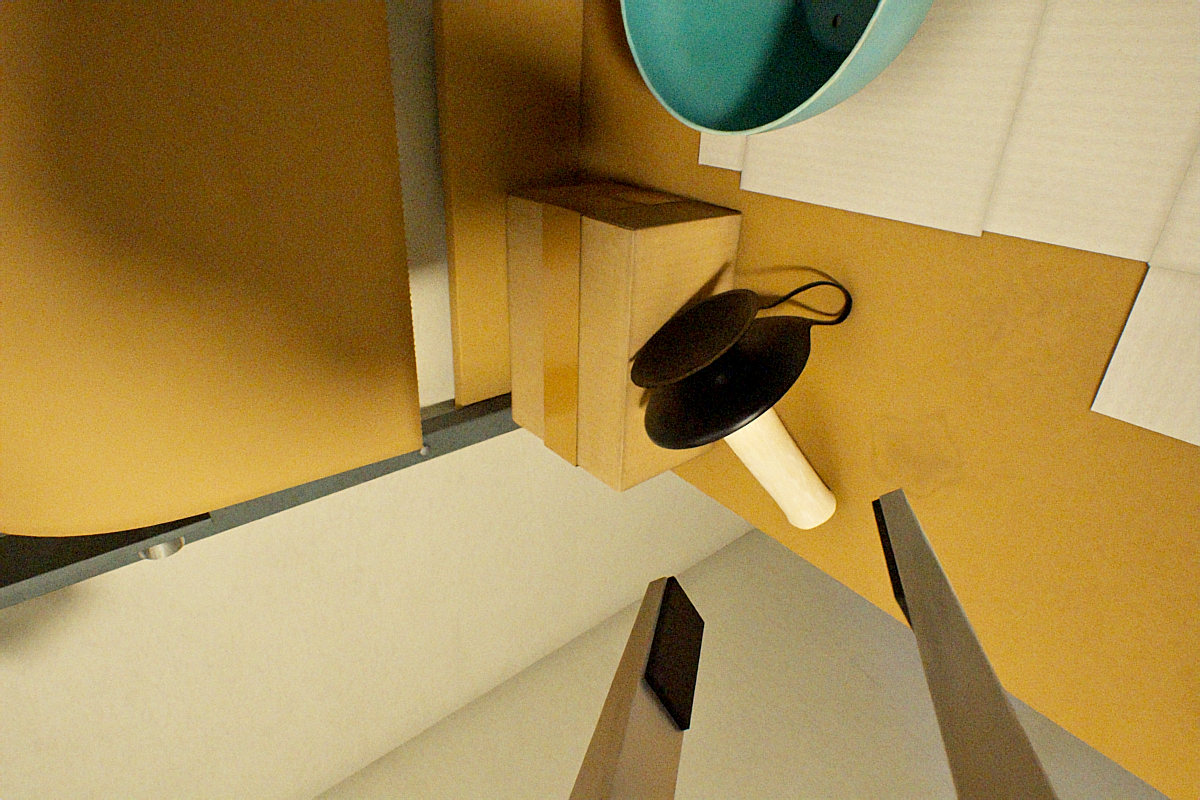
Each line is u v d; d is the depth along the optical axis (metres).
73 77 0.206
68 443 0.251
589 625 1.067
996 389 0.417
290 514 0.635
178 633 0.608
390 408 0.322
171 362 0.255
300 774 0.779
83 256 0.226
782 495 0.504
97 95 0.210
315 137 0.253
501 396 0.705
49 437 0.248
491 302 0.654
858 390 0.491
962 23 0.374
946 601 0.105
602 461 0.556
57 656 0.546
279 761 0.750
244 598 0.638
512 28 0.558
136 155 0.222
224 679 0.660
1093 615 0.410
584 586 1.013
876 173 0.434
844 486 0.523
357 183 0.269
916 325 0.444
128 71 0.212
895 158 0.422
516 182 0.619
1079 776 0.904
